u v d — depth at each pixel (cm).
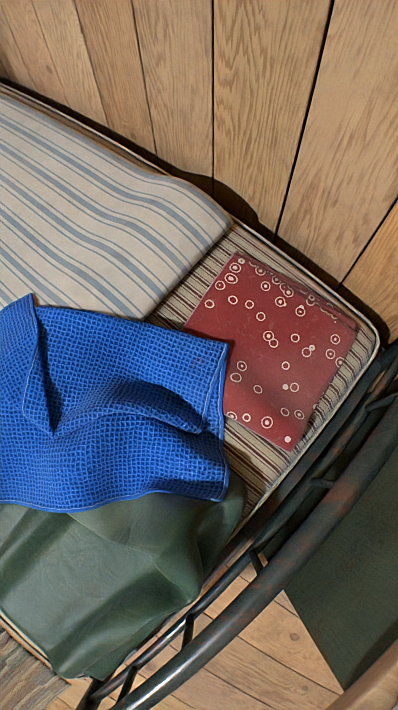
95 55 56.6
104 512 52.7
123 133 76.7
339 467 73.9
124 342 58.6
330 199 53.5
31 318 56.5
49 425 52.5
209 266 64.0
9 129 71.0
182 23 39.9
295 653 93.0
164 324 62.2
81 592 52.8
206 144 62.2
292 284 62.4
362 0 23.7
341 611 33.0
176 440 53.9
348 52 30.6
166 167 77.8
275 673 91.6
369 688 18.7
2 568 50.4
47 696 88.7
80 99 74.2
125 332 58.0
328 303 61.9
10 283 62.7
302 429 55.6
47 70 70.2
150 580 52.3
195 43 42.3
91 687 52.7
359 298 69.0
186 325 61.1
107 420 52.3
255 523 64.9
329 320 60.9
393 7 22.3
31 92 84.8
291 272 63.8
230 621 36.4
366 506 48.6
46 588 52.8
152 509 48.8
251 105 47.4
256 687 90.6
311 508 69.9
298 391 58.7
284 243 72.4
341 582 38.1
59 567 53.8
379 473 53.1
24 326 56.5
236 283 62.3
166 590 49.9
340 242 60.2
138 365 59.5
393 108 33.2
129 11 42.2
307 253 69.7
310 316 61.0
